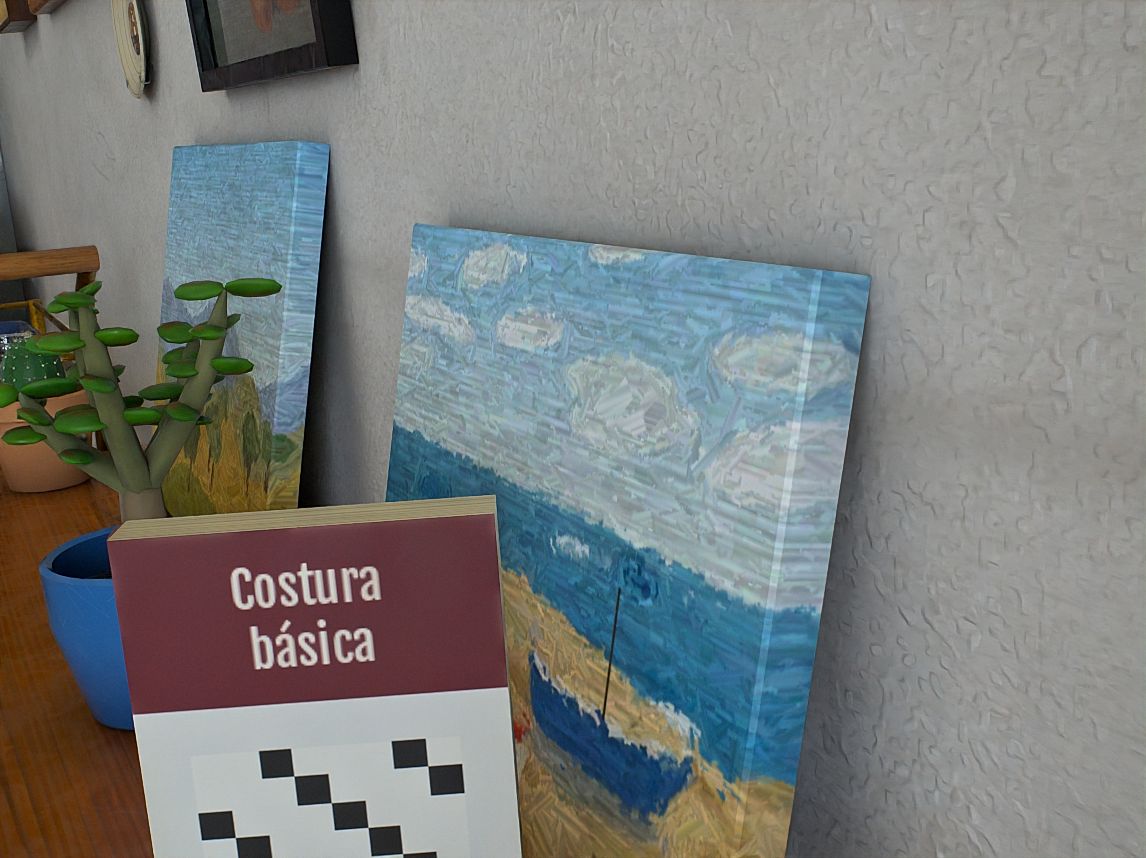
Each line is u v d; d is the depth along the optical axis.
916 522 0.356
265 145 0.812
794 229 0.383
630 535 0.427
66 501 1.090
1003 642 0.334
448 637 0.379
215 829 0.390
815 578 0.366
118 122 1.376
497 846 0.395
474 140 0.575
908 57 0.331
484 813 0.392
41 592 0.870
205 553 0.371
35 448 1.107
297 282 0.762
